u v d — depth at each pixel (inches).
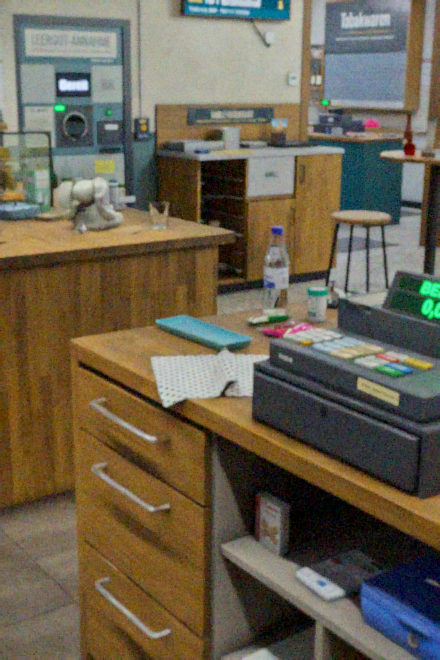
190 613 74.19
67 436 135.90
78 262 130.59
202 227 148.65
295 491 74.88
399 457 53.50
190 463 70.80
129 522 80.54
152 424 74.70
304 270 277.34
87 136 249.65
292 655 73.85
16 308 126.62
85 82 245.64
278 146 274.41
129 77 252.43
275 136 279.17
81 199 141.91
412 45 435.83
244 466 71.02
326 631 62.69
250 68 275.61
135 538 80.06
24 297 126.95
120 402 78.63
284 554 70.04
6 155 176.79
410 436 52.81
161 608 78.07
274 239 267.90
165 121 261.70
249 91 277.24
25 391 130.24
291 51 283.01
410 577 60.71
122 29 248.51
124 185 254.98
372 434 55.07
